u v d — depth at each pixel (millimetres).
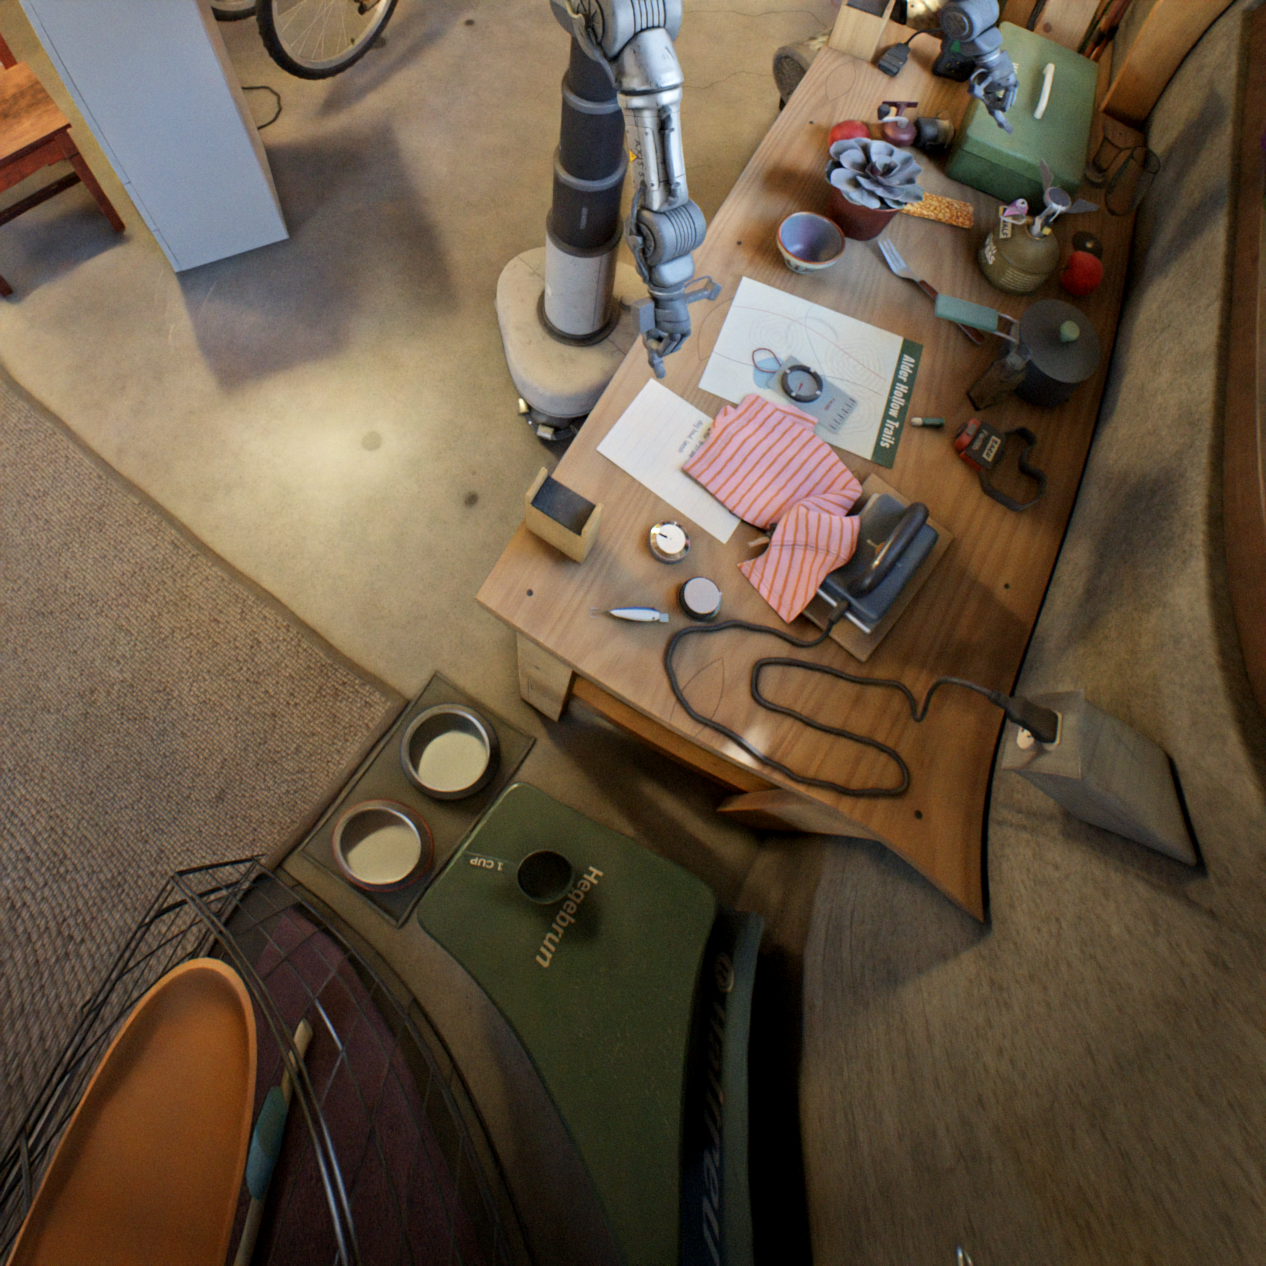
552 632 953
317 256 2372
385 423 2051
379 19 2810
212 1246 917
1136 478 843
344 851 1462
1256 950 589
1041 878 714
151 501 1947
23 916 1424
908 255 1250
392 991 1320
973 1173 767
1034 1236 721
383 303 2265
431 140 2632
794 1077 1022
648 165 810
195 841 1473
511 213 2437
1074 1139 686
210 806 1521
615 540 1014
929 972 817
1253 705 621
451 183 2518
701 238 839
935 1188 806
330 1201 918
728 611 957
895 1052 852
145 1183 938
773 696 893
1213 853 608
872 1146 882
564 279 1705
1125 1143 655
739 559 993
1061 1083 691
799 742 856
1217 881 605
